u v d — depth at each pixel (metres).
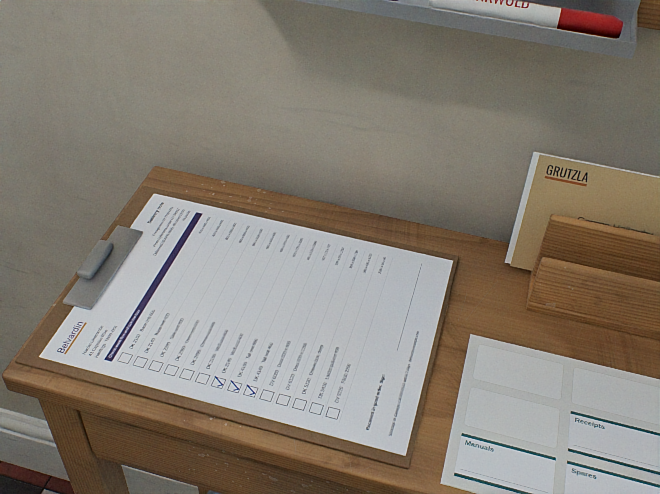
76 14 0.726
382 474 0.557
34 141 0.858
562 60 0.624
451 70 0.658
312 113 0.728
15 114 0.838
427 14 0.552
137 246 0.706
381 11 0.560
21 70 0.792
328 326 0.648
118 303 0.657
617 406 0.606
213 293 0.669
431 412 0.596
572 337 0.655
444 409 0.598
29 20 0.746
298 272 0.691
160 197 0.756
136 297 0.662
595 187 0.644
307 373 0.613
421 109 0.692
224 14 0.682
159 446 0.632
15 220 0.963
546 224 0.671
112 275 0.675
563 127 0.665
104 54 0.749
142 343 0.627
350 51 0.672
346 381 0.609
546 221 0.670
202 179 0.784
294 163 0.775
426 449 0.573
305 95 0.716
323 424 0.580
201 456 0.623
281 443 0.571
